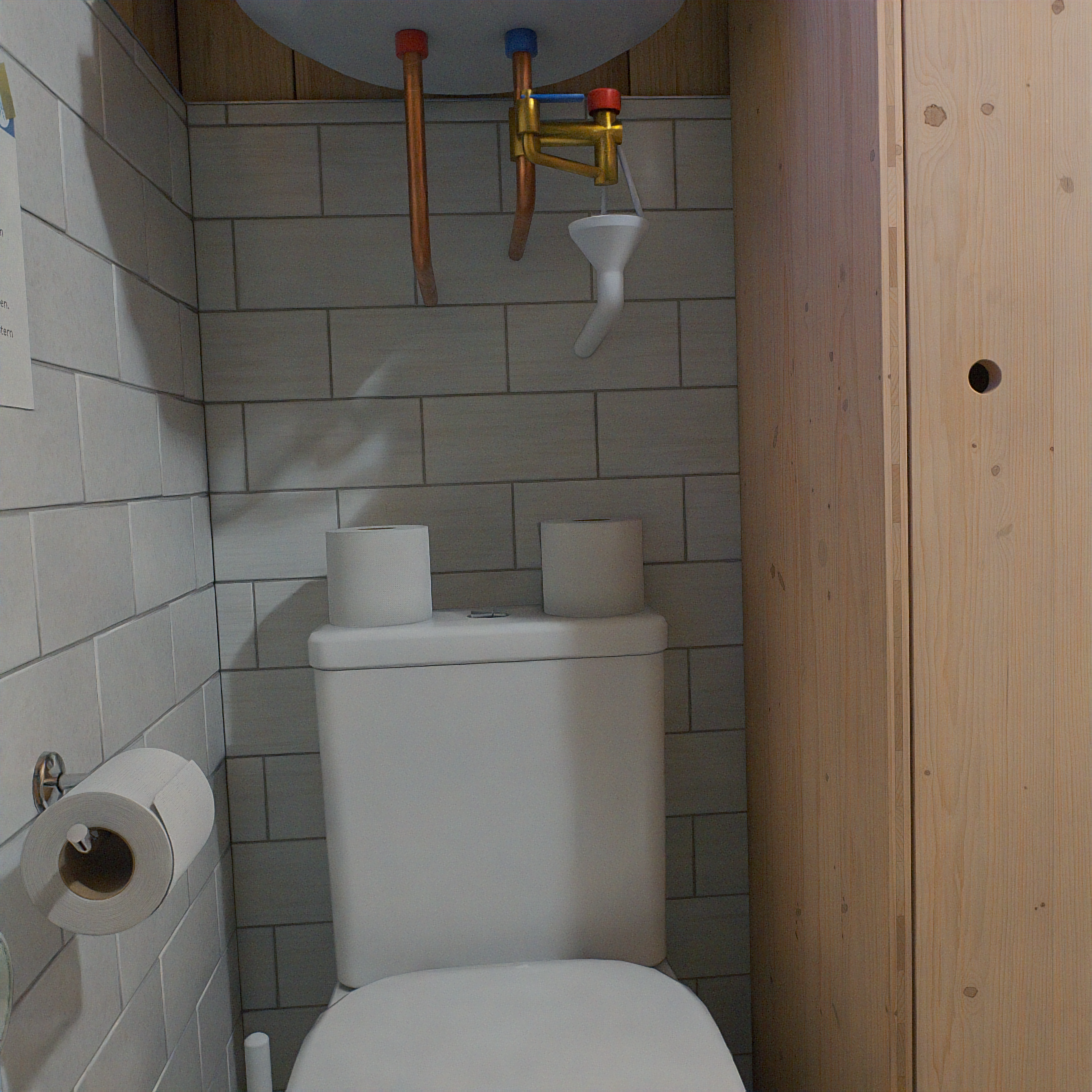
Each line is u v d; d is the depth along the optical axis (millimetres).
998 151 782
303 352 1174
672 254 1198
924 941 823
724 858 1255
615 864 1062
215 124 1151
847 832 906
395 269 1176
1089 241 792
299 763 1208
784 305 1021
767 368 1088
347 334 1176
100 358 844
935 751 812
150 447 967
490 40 953
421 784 1039
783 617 1069
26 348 698
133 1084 845
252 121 1152
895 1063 829
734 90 1168
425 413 1189
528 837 1052
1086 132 786
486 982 969
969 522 801
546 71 1033
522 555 1210
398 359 1183
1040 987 834
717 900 1258
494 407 1195
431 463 1194
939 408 793
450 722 1036
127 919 593
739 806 1251
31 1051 661
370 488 1193
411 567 1066
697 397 1212
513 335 1191
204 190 1153
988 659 810
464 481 1198
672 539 1222
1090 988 837
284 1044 1230
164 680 979
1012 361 794
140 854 592
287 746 1205
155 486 977
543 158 904
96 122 856
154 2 1066
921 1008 827
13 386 676
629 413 1207
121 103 922
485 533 1205
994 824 821
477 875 1052
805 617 997
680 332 1207
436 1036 878
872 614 828
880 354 790
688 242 1198
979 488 800
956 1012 830
